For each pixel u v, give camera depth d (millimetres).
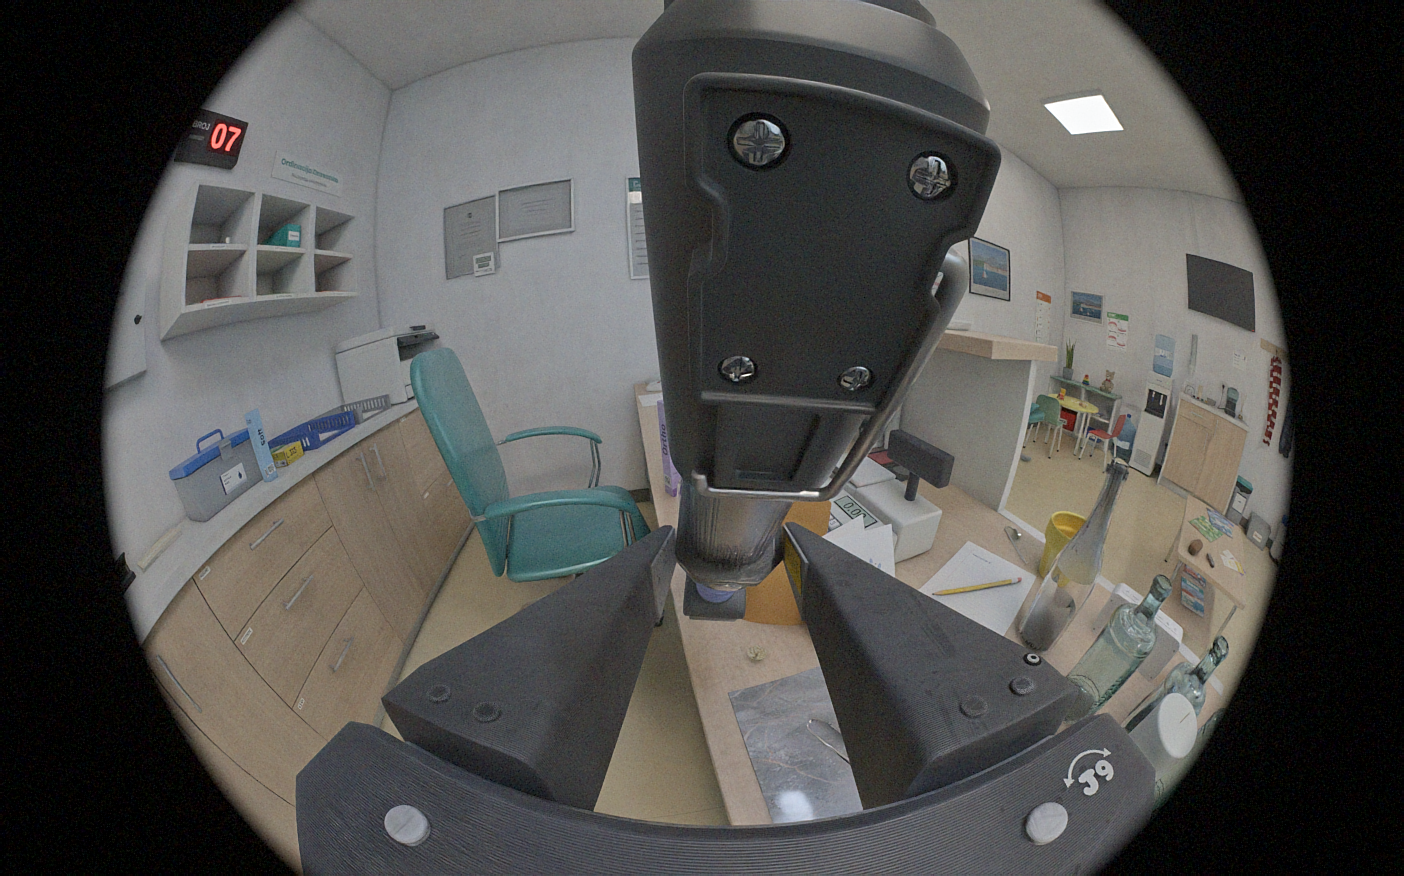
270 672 270
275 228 530
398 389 1228
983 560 439
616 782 655
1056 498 1649
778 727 271
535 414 1879
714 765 240
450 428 774
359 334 1293
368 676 648
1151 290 1261
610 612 73
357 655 641
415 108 1041
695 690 326
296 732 243
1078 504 1515
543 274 1642
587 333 1798
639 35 1176
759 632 400
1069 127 912
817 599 88
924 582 435
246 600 287
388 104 944
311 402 946
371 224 1231
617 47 1203
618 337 1840
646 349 1893
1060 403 2224
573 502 819
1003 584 376
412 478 1258
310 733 289
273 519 461
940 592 395
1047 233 2168
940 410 714
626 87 1335
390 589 941
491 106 1200
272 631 339
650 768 706
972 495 631
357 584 765
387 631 842
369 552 875
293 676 344
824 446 55
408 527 1163
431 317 1561
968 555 459
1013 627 309
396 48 572
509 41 957
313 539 611
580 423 1952
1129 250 1382
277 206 430
